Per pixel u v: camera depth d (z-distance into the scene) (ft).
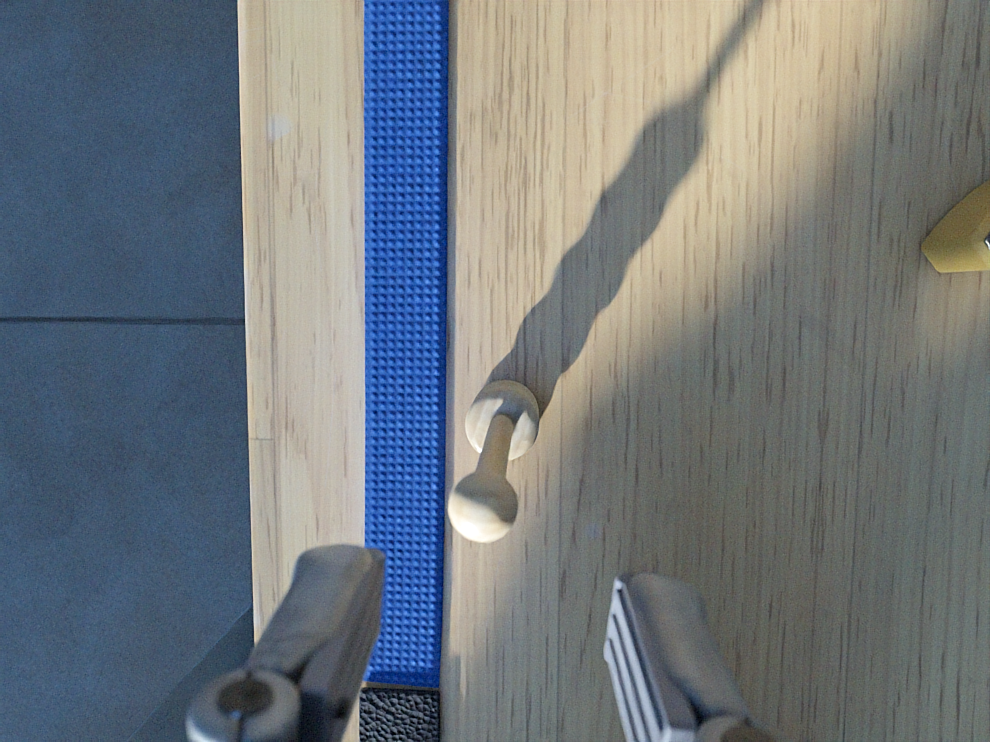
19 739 3.738
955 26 0.732
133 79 3.392
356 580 0.376
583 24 0.751
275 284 0.793
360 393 0.799
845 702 0.803
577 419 0.789
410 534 0.806
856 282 0.760
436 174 0.768
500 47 0.757
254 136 0.779
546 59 0.756
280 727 0.276
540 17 0.752
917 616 0.790
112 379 3.532
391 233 0.777
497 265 0.779
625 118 0.757
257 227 0.788
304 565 0.384
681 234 0.765
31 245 3.492
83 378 3.540
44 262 3.496
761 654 0.803
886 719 0.802
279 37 0.768
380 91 0.764
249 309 0.799
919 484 0.776
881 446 0.775
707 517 0.792
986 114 0.738
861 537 0.785
